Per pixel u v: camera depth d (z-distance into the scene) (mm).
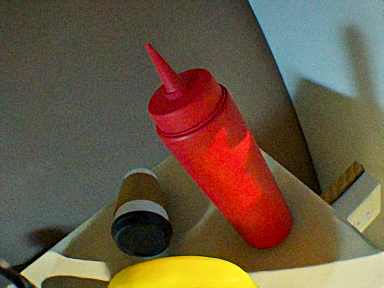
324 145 760
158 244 306
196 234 318
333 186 371
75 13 505
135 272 213
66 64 543
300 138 908
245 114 778
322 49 494
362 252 213
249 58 710
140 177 353
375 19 326
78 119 603
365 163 610
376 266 197
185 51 637
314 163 911
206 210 336
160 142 711
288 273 237
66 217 690
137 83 625
